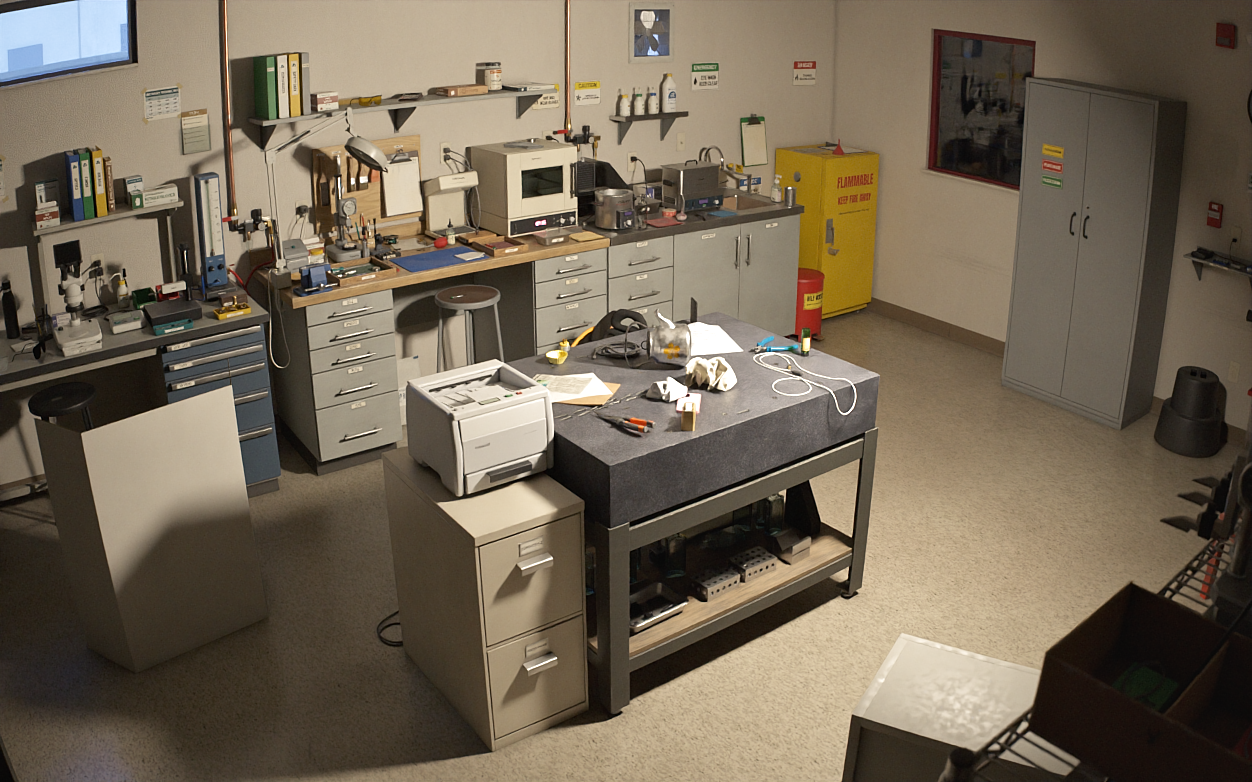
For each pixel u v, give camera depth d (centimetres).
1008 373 601.7
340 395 474.7
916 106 673.5
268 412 453.4
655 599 351.7
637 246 563.4
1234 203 495.7
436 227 551.7
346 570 407.4
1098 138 517.7
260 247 501.8
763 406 339.1
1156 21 511.1
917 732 202.8
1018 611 379.7
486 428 302.5
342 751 303.6
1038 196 559.4
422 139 544.4
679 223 578.4
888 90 690.5
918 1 651.1
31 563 390.8
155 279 469.1
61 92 412.3
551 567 303.8
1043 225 560.6
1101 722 80.4
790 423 342.5
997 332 655.8
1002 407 575.4
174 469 329.5
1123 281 522.8
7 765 213.7
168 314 418.7
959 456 514.3
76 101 418.6
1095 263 536.1
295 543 425.6
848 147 721.4
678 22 629.9
